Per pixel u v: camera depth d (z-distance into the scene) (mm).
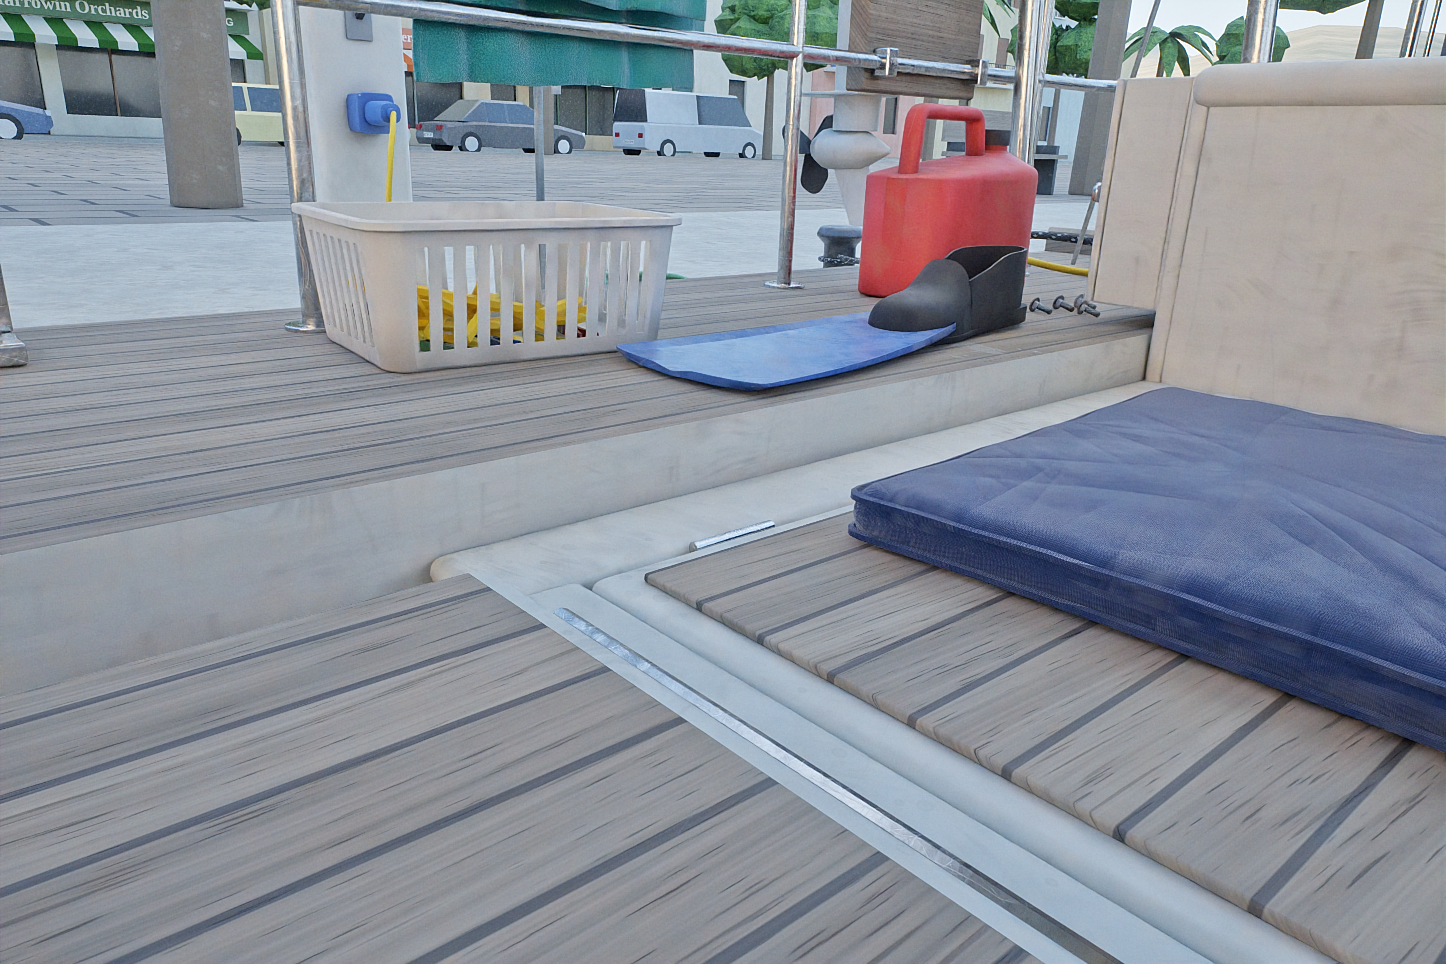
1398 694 448
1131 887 367
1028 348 1088
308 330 1033
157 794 336
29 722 374
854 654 513
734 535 677
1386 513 594
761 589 584
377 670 417
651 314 1003
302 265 1029
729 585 588
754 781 353
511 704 396
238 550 560
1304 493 626
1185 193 1136
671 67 1280
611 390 844
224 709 386
